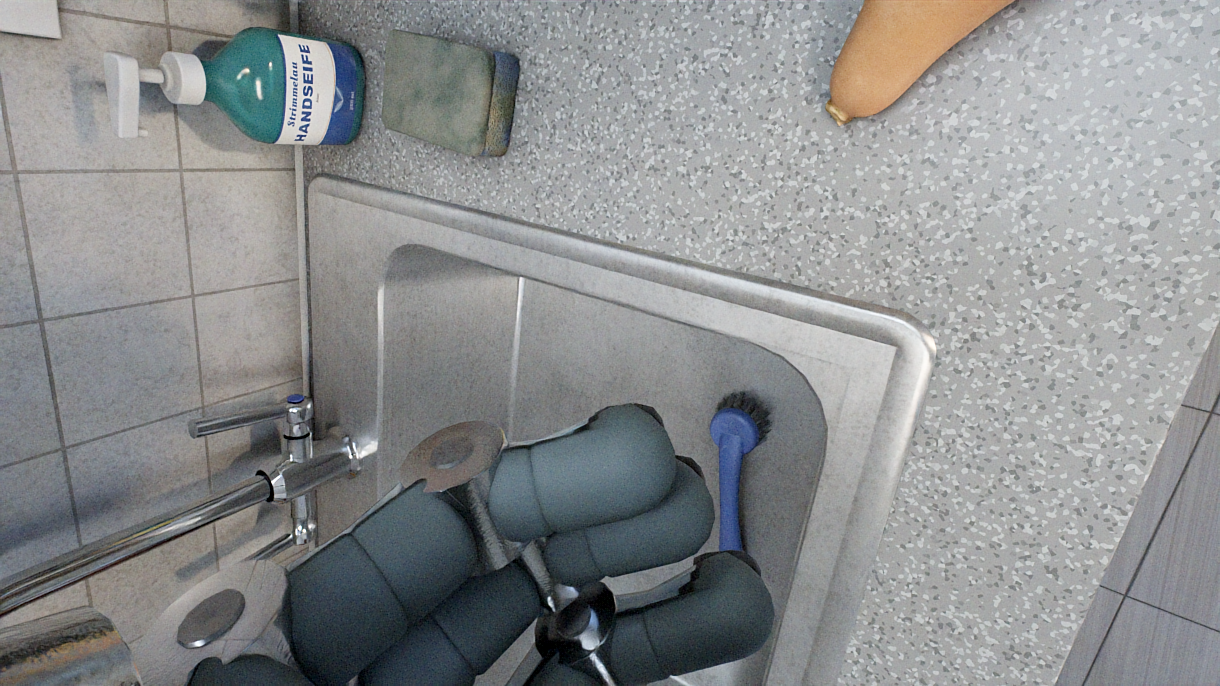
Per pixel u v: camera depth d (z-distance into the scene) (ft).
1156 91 0.810
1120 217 0.855
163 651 0.226
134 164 1.515
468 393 2.166
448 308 1.983
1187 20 0.782
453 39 1.441
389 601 0.252
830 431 1.131
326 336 1.957
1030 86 0.880
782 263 1.125
